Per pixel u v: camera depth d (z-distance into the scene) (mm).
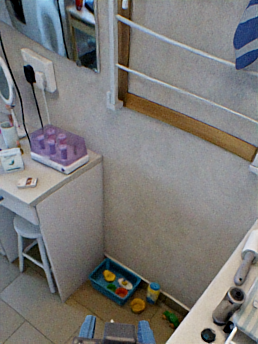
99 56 730
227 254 1065
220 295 662
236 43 506
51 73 849
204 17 551
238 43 503
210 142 734
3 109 1167
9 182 950
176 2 564
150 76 686
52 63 835
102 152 1032
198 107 673
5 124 987
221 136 690
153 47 635
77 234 1303
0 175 969
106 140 967
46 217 1033
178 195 988
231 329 626
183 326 623
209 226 1014
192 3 551
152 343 247
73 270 1502
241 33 494
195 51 553
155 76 678
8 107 901
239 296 527
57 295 1670
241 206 848
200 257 1185
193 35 576
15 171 975
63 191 1009
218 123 675
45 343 1543
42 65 834
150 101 732
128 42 655
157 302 1685
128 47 663
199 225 1043
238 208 862
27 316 1604
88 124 950
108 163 1066
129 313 1645
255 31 479
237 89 592
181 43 561
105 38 690
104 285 1710
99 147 1018
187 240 1155
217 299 657
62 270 1405
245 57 505
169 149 842
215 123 680
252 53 495
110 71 689
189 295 1464
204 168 821
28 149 1050
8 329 1565
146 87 714
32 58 840
